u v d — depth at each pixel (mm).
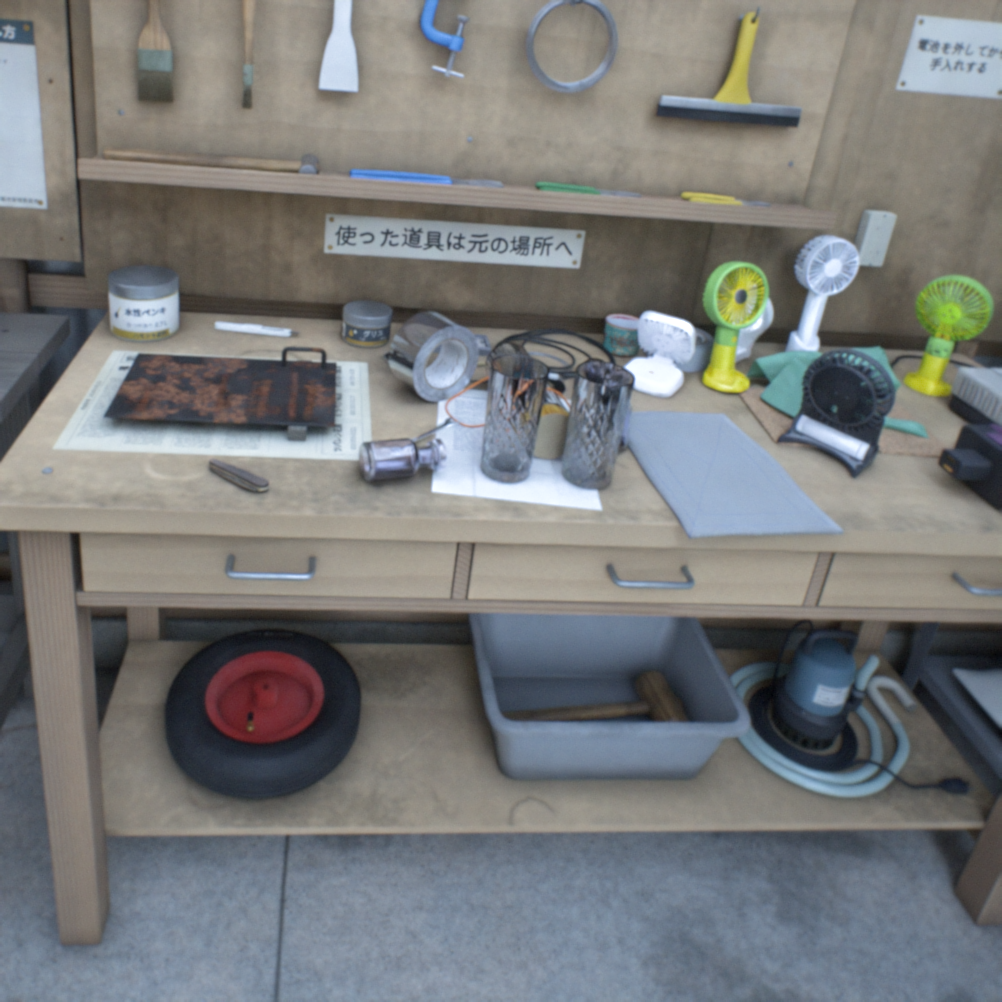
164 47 1282
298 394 1202
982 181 1530
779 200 1483
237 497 994
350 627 1805
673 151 1435
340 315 1558
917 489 1152
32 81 1344
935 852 1562
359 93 1360
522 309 1557
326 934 1334
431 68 1354
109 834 1289
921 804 1455
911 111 1471
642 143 1426
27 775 1544
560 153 1422
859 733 1588
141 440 1092
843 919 1430
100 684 1750
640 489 1089
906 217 1545
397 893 1404
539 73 1338
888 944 1398
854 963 1364
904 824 1419
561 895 1425
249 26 1279
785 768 1477
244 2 1267
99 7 1283
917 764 1533
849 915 1437
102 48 1306
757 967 1345
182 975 1262
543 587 1097
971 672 1776
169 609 1766
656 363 1416
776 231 1536
